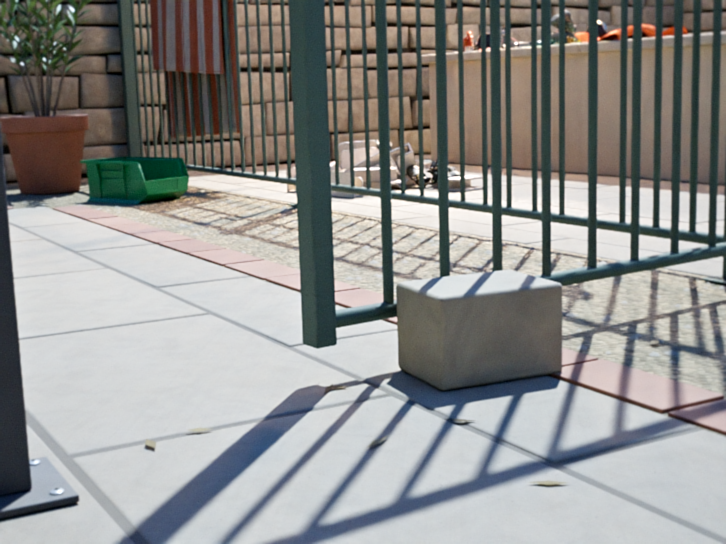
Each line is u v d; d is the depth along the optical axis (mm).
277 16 5392
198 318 1822
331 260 1358
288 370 1462
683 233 2092
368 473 1064
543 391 1325
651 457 1087
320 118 1323
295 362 1504
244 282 2154
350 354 1540
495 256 1541
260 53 3725
